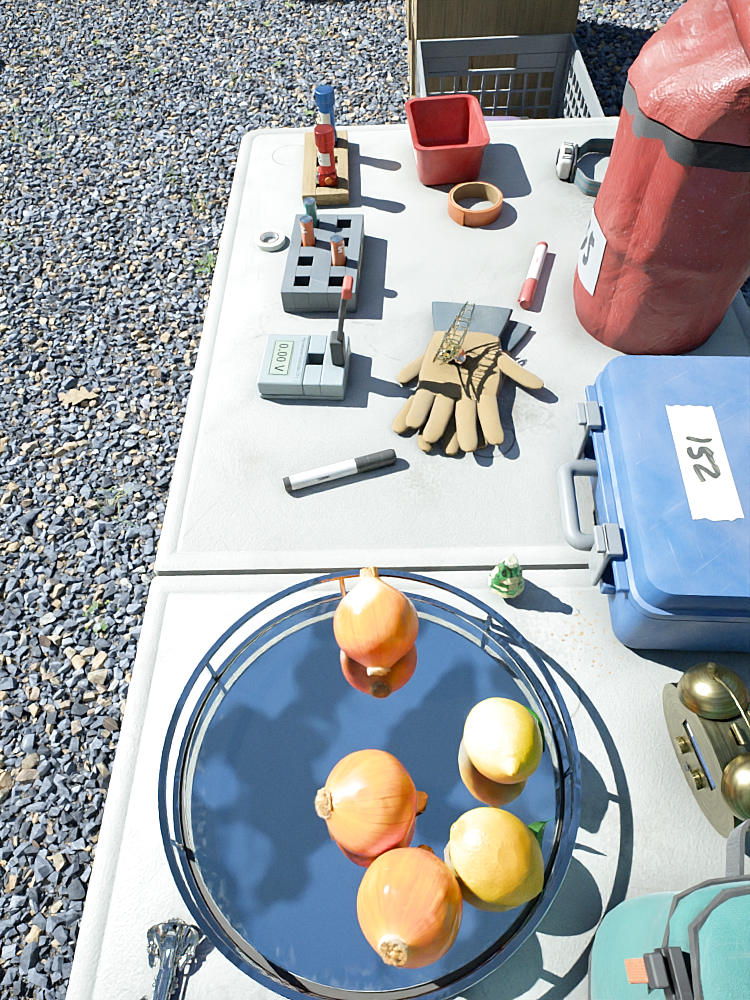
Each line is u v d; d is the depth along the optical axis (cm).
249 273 104.0
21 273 224.7
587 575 73.9
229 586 74.6
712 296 82.8
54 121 278.8
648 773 62.6
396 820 54.5
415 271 103.0
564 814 60.3
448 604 71.9
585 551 75.5
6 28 327.4
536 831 58.0
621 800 61.4
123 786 63.4
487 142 109.2
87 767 136.9
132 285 219.4
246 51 306.8
